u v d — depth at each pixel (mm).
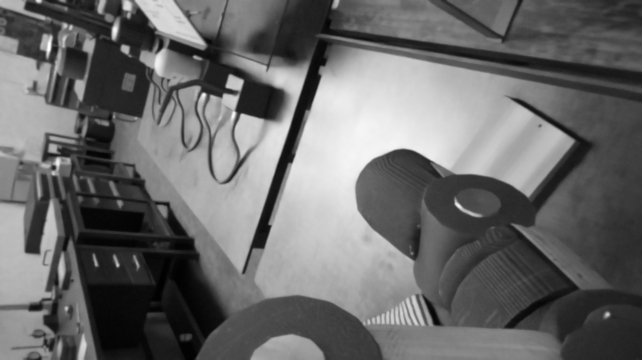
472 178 106
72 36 2712
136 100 2416
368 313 739
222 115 1280
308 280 881
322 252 858
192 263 3323
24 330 2719
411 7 735
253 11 1216
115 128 6059
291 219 959
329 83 921
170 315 3089
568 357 52
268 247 1016
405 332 57
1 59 5638
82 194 3526
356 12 851
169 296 3155
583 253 493
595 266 482
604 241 479
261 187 1042
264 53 1128
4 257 3364
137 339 2748
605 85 455
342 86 884
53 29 4891
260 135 1082
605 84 455
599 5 499
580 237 498
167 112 1692
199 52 1423
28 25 4761
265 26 1146
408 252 108
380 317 711
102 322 2582
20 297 2994
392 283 707
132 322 2687
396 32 755
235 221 1121
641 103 470
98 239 3781
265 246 1027
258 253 2586
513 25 581
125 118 5683
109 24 2796
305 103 1038
